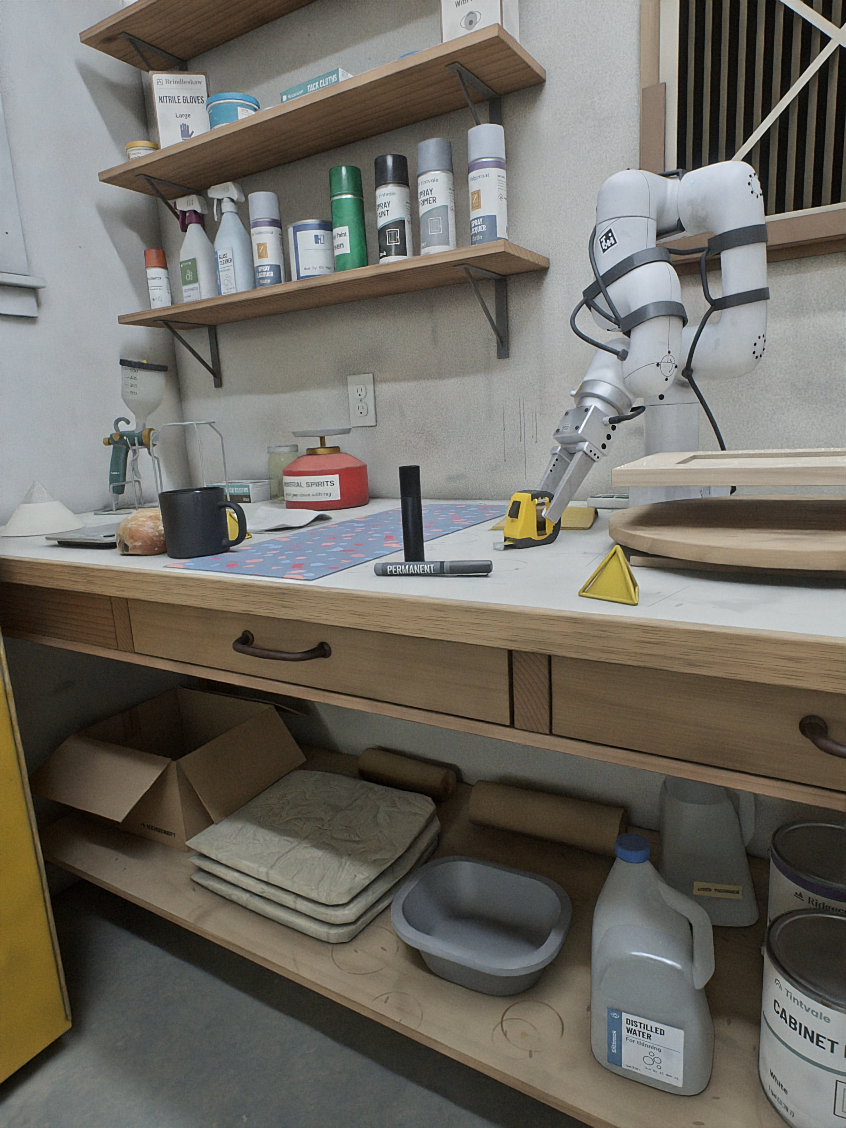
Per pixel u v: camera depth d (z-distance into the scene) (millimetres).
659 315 891
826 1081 785
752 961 1075
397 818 1340
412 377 1511
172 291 1832
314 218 1559
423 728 1688
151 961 1443
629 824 1455
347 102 1281
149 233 1784
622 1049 888
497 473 1452
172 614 994
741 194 897
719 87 1098
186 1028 1276
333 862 1221
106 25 1499
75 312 1631
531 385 1376
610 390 943
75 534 1167
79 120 1611
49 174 1561
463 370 1445
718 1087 881
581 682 685
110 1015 1314
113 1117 1118
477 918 1193
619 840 910
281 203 1597
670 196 955
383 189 1306
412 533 835
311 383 1656
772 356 1151
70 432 1638
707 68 1095
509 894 1171
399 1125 1079
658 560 769
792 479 698
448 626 682
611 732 679
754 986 1029
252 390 1756
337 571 849
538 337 1349
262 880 1234
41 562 1037
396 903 1114
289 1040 1239
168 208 1653
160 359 1834
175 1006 1327
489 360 1411
